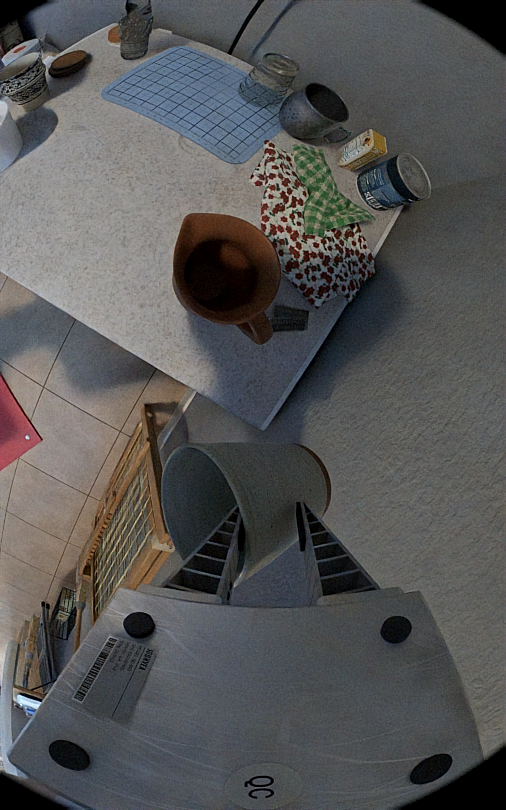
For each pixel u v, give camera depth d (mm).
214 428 711
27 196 243
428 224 354
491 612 94
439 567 159
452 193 312
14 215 247
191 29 168
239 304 339
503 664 50
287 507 133
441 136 228
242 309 275
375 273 442
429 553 175
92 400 1003
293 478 147
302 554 294
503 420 166
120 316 345
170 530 169
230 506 197
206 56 207
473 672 68
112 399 1026
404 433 264
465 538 153
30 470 999
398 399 292
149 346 369
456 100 124
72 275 308
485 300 220
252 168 321
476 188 254
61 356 919
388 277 404
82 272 311
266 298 261
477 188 252
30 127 189
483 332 214
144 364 1023
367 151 273
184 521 175
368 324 401
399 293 365
